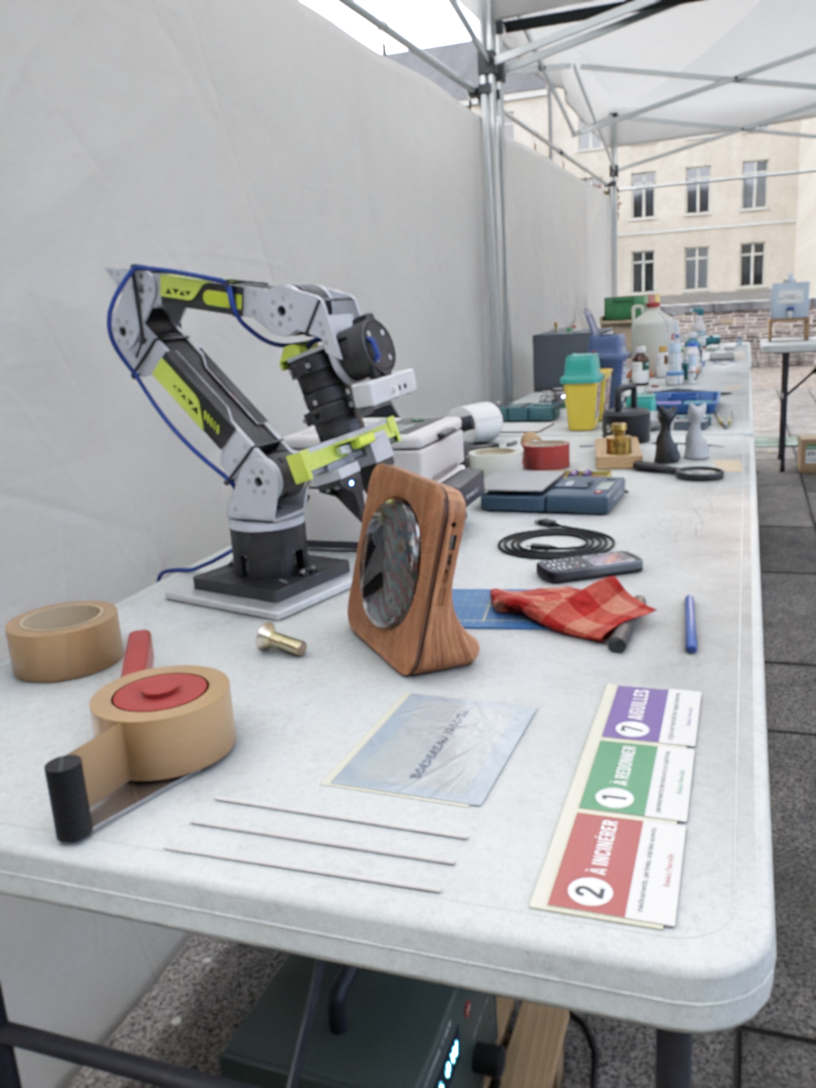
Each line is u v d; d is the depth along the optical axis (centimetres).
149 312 110.1
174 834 61.6
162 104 140.1
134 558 135.9
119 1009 134.5
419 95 243.9
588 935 49.5
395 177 232.7
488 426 217.3
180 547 147.9
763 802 61.4
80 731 78.0
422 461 123.1
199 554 153.3
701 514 139.4
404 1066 98.2
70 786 59.9
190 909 57.2
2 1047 89.2
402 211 238.4
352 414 102.9
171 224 143.2
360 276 213.6
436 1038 101.8
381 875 55.8
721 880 53.3
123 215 132.2
